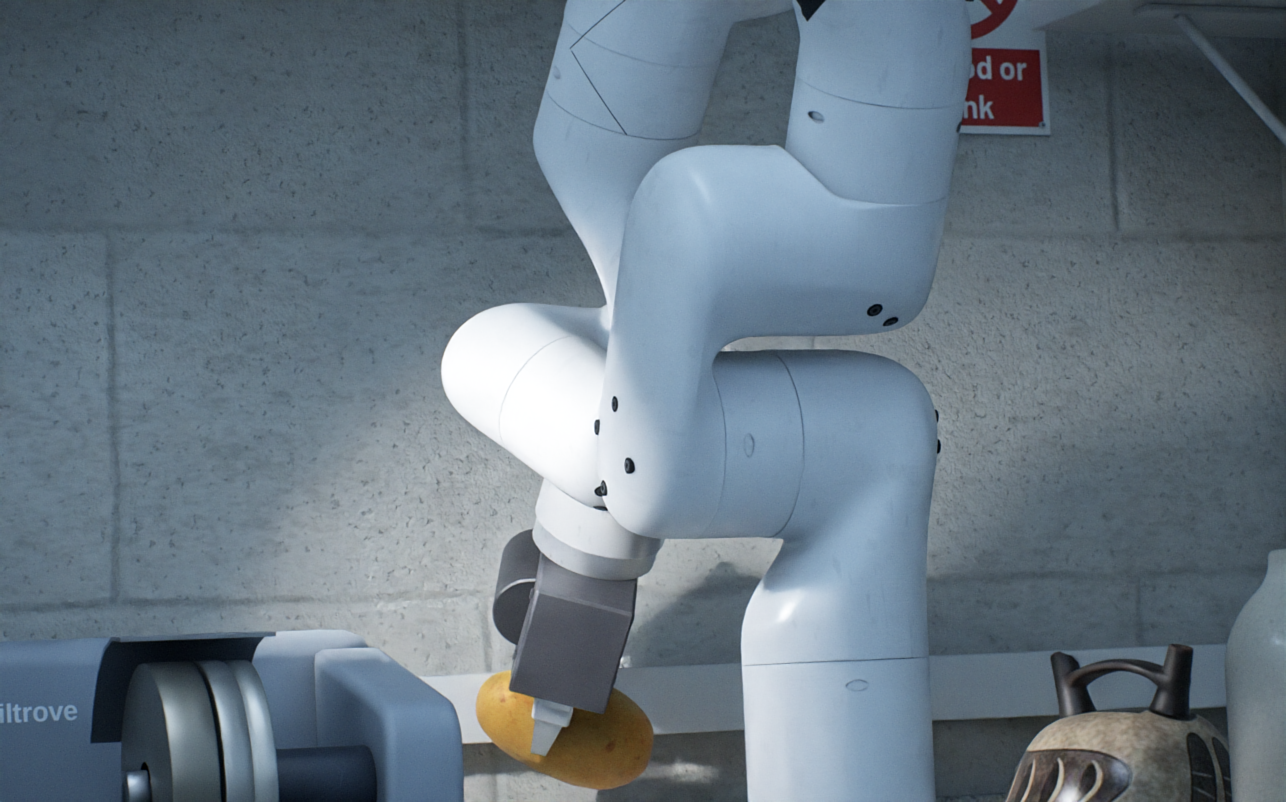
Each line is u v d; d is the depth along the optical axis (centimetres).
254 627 217.6
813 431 183.0
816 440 183.0
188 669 166.6
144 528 215.7
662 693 224.1
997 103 239.3
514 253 226.0
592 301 227.6
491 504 223.9
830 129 179.3
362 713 171.7
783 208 178.4
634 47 186.6
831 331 182.8
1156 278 242.8
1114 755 198.9
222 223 219.2
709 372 180.6
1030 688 233.6
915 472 185.0
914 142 179.0
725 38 189.4
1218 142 245.6
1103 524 239.6
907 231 180.6
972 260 237.8
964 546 235.6
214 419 217.9
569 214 190.5
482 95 226.2
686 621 227.9
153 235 217.6
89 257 216.0
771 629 184.3
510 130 226.7
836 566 183.6
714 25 187.5
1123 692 236.0
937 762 233.5
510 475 224.5
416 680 174.2
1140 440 241.2
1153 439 241.6
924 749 184.9
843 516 184.6
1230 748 186.0
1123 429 240.8
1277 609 183.9
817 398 183.7
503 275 225.6
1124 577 239.8
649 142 189.1
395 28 224.5
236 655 172.8
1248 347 245.0
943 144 180.3
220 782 162.7
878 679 183.1
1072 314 240.2
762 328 180.8
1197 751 199.8
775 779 183.8
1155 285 242.8
